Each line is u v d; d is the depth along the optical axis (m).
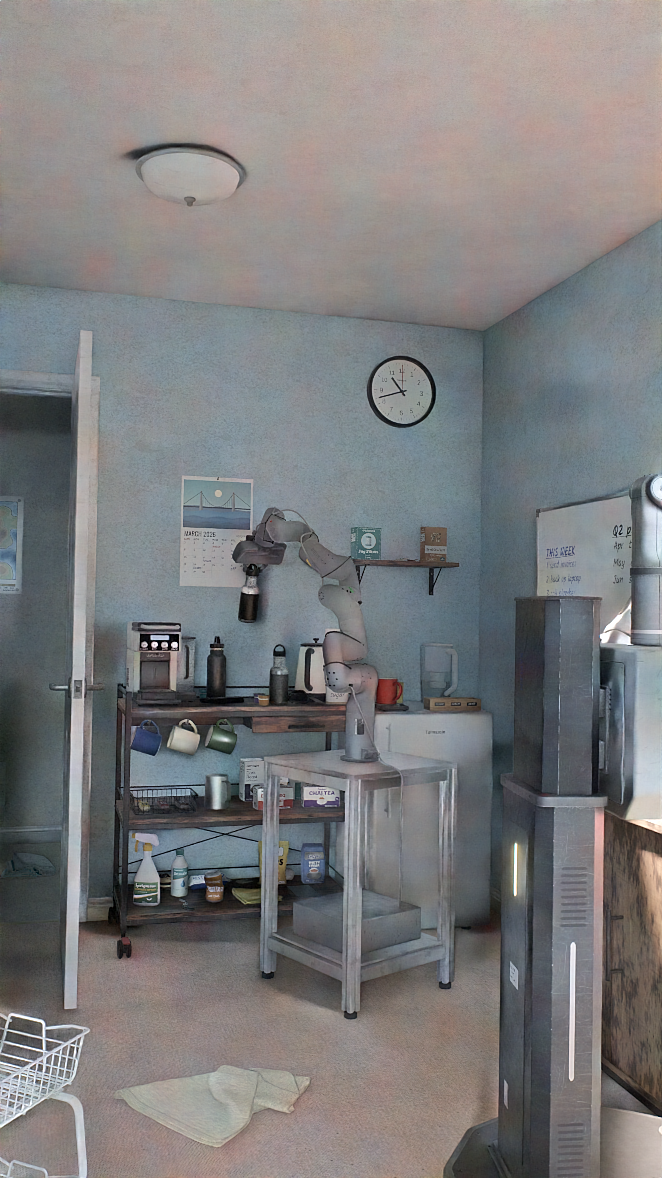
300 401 4.191
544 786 1.615
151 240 3.413
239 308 4.127
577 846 1.587
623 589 3.283
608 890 2.508
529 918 1.619
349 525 4.240
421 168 2.826
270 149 2.727
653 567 1.696
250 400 4.134
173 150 2.675
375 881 3.696
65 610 5.275
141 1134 2.327
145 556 4.007
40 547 5.246
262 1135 2.332
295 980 3.320
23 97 2.473
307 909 3.277
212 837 4.017
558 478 3.745
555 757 1.605
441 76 2.342
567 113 2.503
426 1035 2.904
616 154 2.719
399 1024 2.978
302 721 3.703
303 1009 3.078
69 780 3.052
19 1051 2.751
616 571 3.326
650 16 2.094
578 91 2.398
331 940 3.181
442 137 2.641
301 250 3.482
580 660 1.609
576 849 1.587
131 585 3.991
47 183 2.971
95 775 3.941
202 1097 2.495
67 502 5.286
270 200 3.064
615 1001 2.466
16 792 5.193
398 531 4.299
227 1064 2.695
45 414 5.264
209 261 3.608
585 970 1.584
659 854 2.306
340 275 3.732
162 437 4.033
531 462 3.956
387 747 3.716
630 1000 2.404
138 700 3.606
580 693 1.608
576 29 2.145
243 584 4.104
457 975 3.393
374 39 2.196
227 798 3.727
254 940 3.717
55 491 5.271
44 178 2.937
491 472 4.309
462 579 4.375
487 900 3.815
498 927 3.925
